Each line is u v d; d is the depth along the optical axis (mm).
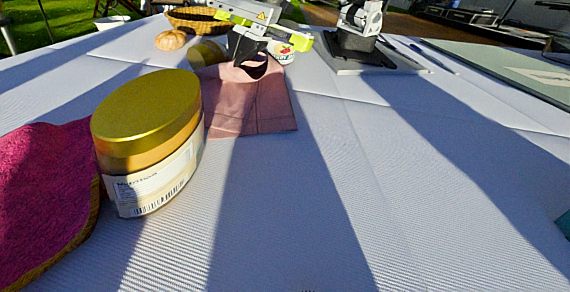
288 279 94
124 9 2529
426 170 154
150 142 92
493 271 101
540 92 268
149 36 409
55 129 154
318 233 111
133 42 370
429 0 4682
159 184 103
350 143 175
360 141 177
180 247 102
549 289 96
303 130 186
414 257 104
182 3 1833
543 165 166
